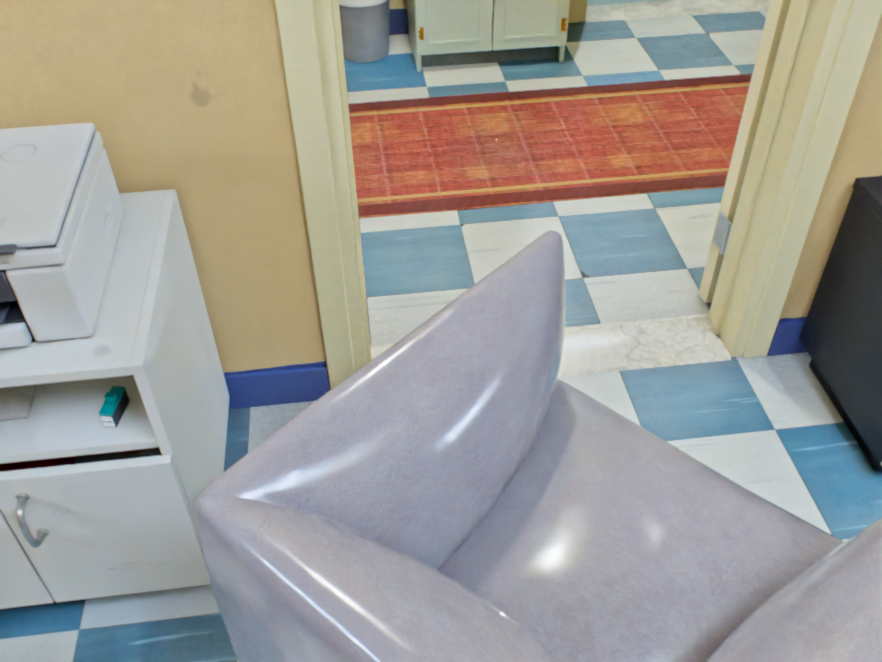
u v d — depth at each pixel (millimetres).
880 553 931
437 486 1088
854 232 1831
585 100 3144
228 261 1771
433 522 1094
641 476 1266
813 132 1723
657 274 2397
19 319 1274
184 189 1646
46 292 1242
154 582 1610
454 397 1124
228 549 947
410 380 1108
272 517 955
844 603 887
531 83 3255
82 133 1400
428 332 1160
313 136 1590
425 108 3113
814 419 1995
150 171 1612
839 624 865
